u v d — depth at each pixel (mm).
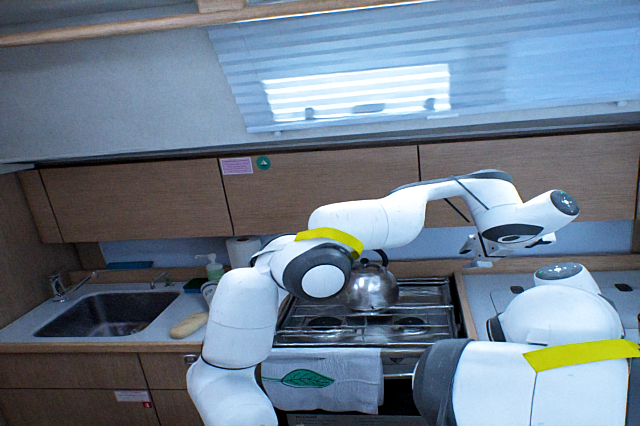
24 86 1383
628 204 1651
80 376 1639
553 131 1701
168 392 1618
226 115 1391
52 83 1367
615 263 1807
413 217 941
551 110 1275
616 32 1108
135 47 1266
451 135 1677
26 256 1906
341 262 862
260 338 901
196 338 1586
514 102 1254
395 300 1720
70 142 1515
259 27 1180
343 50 1201
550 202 1009
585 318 510
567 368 452
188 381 1004
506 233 1014
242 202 1819
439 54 1186
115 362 1599
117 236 1936
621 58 1151
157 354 1567
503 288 1750
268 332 911
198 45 1246
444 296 1826
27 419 1742
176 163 1795
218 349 898
